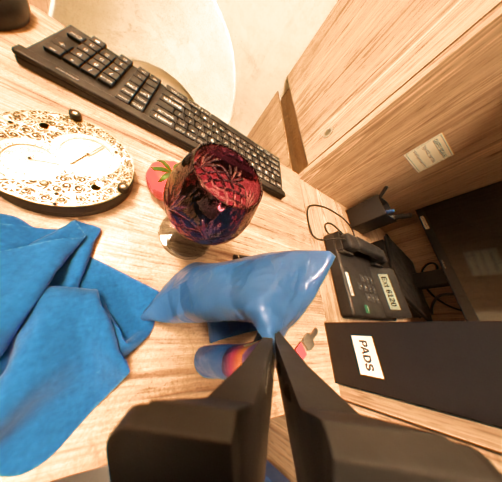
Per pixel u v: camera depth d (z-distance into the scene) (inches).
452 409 7.08
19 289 4.84
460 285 16.30
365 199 22.77
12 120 6.46
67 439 4.90
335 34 21.46
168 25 23.23
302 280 4.83
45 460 4.57
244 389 2.35
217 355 5.41
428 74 11.61
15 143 6.23
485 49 10.53
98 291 6.25
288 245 13.86
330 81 19.82
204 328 8.02
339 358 11.06
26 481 4.35
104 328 5.54
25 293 4.86
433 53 11.57
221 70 25.33
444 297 22.62
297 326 11.06
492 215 17.71
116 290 6.76
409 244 27.09
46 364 4.63
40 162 6.44
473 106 13.17
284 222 14.82
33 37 9.13
